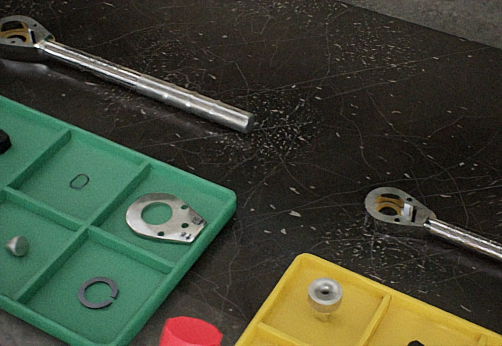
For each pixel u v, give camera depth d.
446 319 0.378
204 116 0.487
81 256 0.415
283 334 0.371
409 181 0.455
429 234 0.423
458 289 0.402
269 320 0.385
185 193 0.446
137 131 0.486
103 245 0.420
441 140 0.479
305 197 0.447
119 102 0.506
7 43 0.530
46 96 0.510
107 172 0.458
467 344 0.376
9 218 0.433
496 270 0.410
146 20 0.569
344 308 0.391
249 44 0.548
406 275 0.409
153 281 0.403
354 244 0.423
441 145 0.476
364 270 0.411
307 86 0.516
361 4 0.581
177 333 0.196
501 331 0.385
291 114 0.497
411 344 0.368
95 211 0.437
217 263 0.415
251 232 0.429
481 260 0.415
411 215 0.434
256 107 0.501
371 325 0.374
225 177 0.458
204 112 0.485
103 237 0.415
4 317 0.392
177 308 0.395
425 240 0.425
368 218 0.429
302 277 0.404
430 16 0.570
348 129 0.487
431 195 0.448
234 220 0.435
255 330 0.376
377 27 0.561
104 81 0.521
